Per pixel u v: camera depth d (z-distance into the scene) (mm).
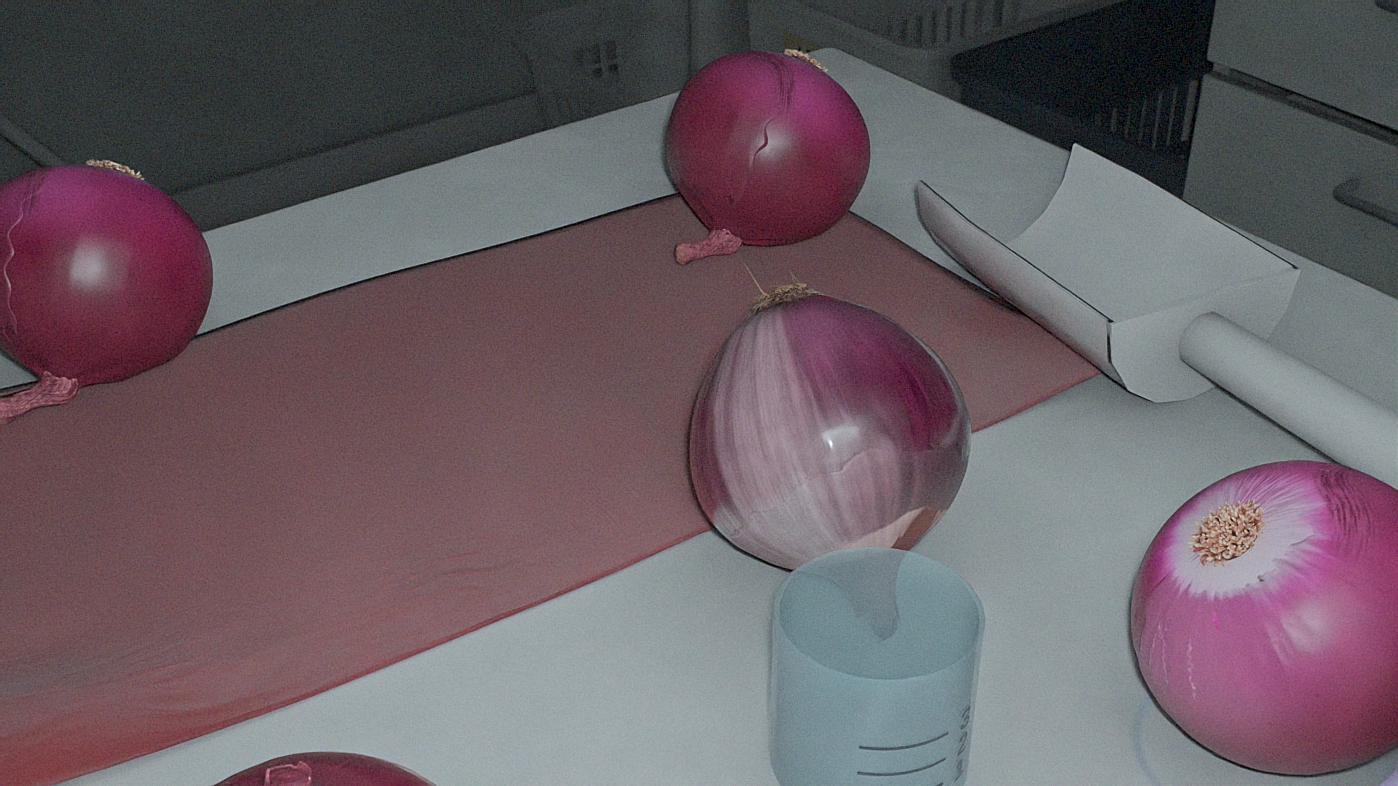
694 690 457
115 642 468
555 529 514
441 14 2903
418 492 529
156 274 542
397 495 528
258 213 2837
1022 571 500
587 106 2750
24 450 548
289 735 442
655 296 633
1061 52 2080
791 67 627
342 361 594
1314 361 599
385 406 570
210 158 2755
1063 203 661
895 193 711
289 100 2797
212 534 511
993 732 444
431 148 2992
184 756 436
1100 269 637
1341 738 395
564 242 668
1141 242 630
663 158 739
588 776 430
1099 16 2098
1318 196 1544
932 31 2538
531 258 657
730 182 622
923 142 754
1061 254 651
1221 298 560
